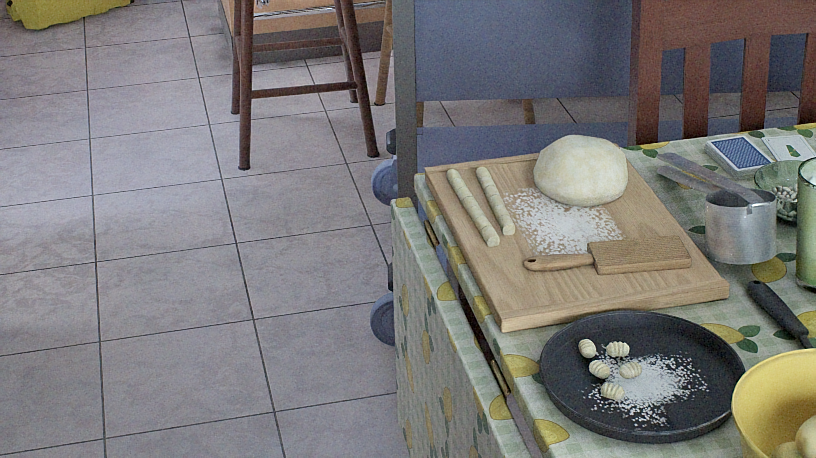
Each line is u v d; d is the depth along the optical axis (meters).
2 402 2.669
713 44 2.433
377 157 3.539
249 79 3.397
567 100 3.814
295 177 3.454
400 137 2.520
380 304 2.743
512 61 2.444
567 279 1.587
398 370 2.000
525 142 3.167
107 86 3.970
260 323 2.887
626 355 1.473
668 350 1.489
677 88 2.477
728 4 2.005
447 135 3.208
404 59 2.438
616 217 1.709
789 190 1.756
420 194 1.833
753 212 1.584
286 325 2.878
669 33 1.998
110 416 2.623
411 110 2.491
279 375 2.725
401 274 1.863
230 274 3.059
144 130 3.710
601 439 1.361
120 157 3.573
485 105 3.798
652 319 1.522
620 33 2.419
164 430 2.582
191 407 2.641
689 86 2.052
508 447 1.409
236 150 3.593
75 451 2.534
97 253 3.152
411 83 2.463
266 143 3.625
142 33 4.320
